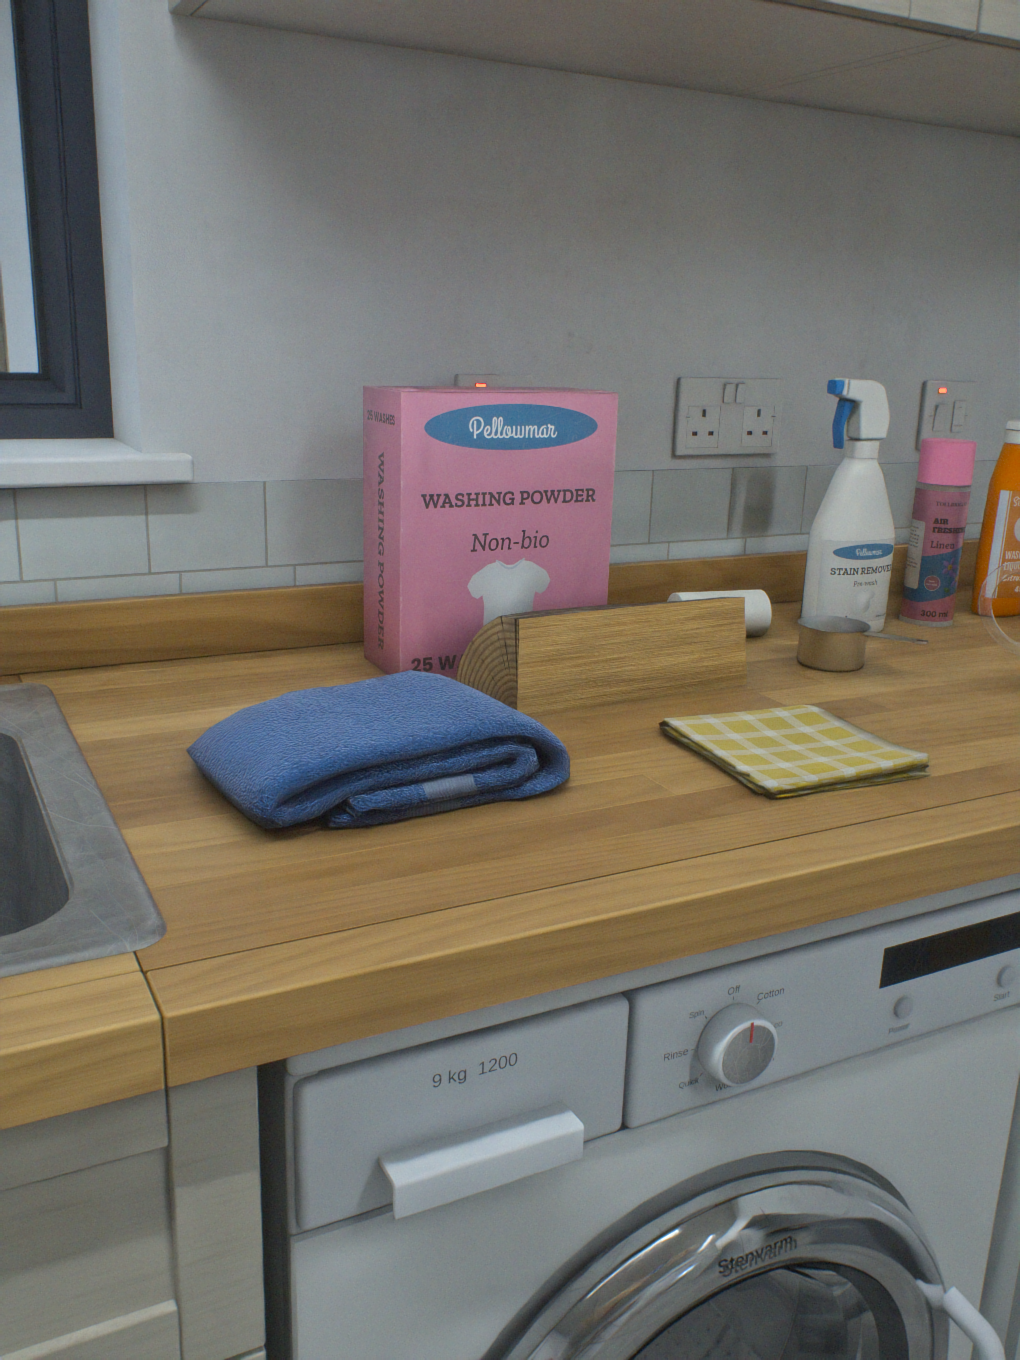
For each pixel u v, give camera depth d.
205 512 1.112
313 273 1.107
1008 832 0.801
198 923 0.634
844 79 1.159
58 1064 0.532
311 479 1.155
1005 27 0.987
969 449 1.300
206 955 0.602
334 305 1.123
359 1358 0.713
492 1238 0.738
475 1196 0.722
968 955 0.877
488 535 1.073
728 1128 0.812
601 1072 0.738
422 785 0.776
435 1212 0.711
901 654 1.227
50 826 0.746
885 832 0.781
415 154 1.122
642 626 1.030
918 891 0.774
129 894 0.654
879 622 1.306
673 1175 0.799
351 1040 0.601
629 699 1.037
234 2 0.952
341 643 1.196
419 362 1.177
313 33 1.046
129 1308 0.613
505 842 0.746
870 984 0.835
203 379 1.086
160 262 1.043
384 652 1.098
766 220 1.319
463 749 0.795
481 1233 0.732
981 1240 0.994
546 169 1.185
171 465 1.063
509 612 1.104
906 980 0.852
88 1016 0.546
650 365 1.299
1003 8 0.981
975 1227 0.985
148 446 1.079
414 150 1.120
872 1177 0.913
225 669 1.095
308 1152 0.653
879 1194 0.867
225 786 0.771
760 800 0.828
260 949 0.610
